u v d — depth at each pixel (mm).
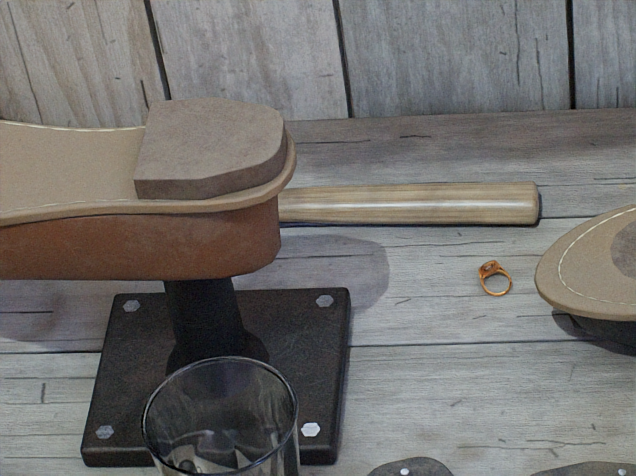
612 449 1063
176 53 1341
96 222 1003
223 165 980
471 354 1136
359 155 1293
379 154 1291
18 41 1345
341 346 1132
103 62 1353
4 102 1388
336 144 1305
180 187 981
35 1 1318
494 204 1205
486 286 1179
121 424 1104
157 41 1350
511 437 1081
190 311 1070
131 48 1341
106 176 1011
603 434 1073
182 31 1326
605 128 1282
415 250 1213
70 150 1033
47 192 1007
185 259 1021
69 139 1040
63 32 1336
